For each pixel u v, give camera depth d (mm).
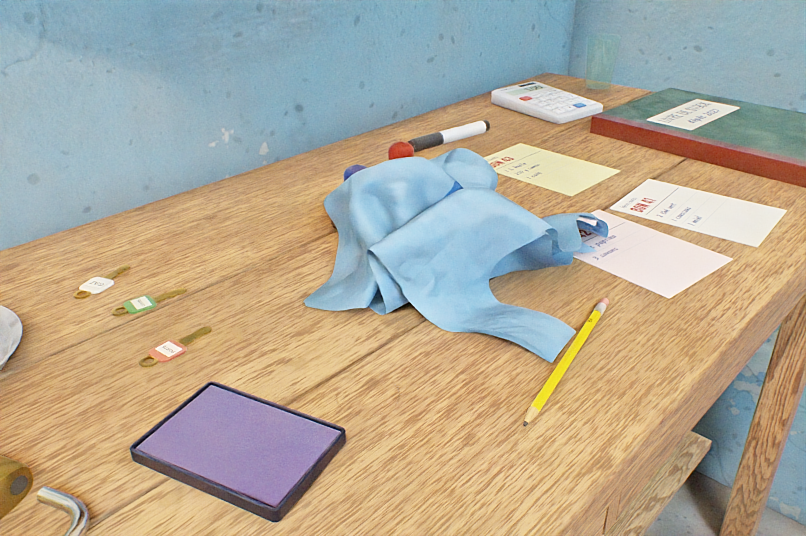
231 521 389
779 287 607
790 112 967
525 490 407
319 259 656
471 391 485
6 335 541
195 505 399
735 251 665
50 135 677
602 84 1203
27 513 396
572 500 400
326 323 561
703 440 1302
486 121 973
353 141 952
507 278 622
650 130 908
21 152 663
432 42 1034
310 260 654
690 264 640
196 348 532
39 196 688
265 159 876
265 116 855
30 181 678
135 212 751
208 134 804
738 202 761
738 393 1349
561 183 812
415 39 1005
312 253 666
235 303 588
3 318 549
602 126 957
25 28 633
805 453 1303
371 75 964
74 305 587
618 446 438
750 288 605
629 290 603
